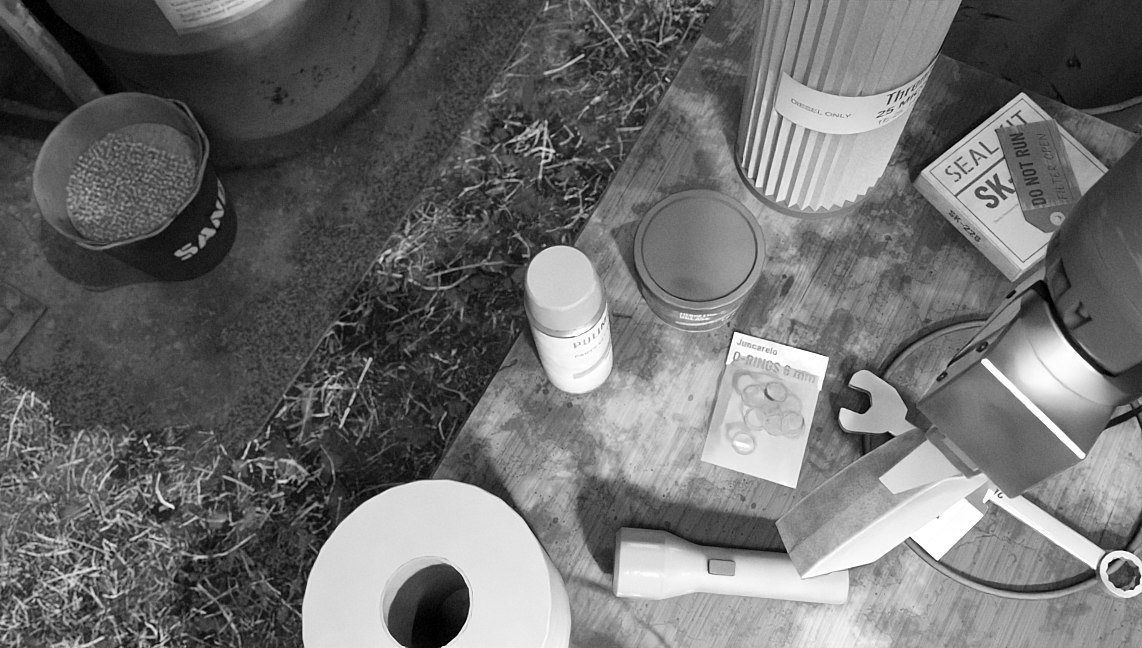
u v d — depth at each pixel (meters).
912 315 0.960
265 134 2.025
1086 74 1.664
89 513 1.807
